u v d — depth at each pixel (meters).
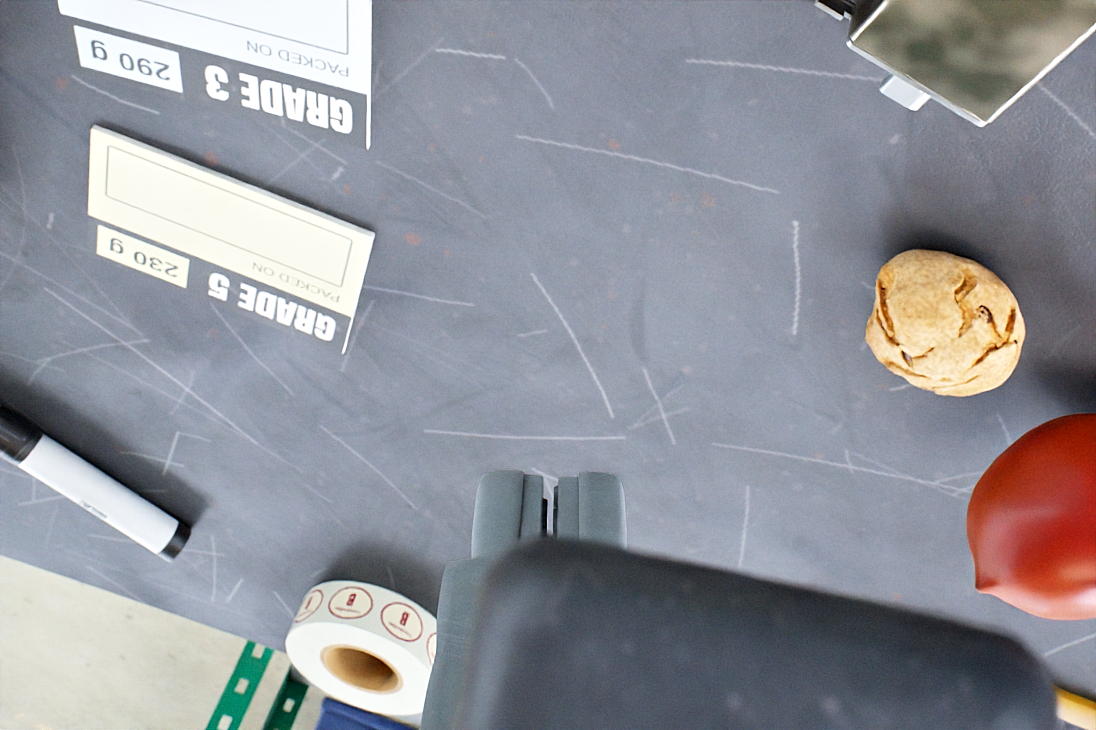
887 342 0.428
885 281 0.428
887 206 0.432
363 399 0.578
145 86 0.487
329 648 0.681
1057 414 0.470
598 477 0.227
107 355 0.609
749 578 0.057
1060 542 0.419
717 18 0.404
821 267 0.457
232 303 0.556
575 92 0.437
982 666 0.055
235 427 0.619
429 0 0.429
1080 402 0.464
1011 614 0.548
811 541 0.555
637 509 0.575
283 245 0.523
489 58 0.438
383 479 0.613
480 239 0.494
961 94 0.361
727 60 0.412
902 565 0.548
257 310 0.554
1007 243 0.428
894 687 0.055
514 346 0.528
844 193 0.433
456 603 0.196
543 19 0.422
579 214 0.472
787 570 0.572
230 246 0.532
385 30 0.442
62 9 0.473
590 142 0.449
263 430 0.614
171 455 0.649
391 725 2.752
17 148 0.533
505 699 0.054
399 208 0.496
